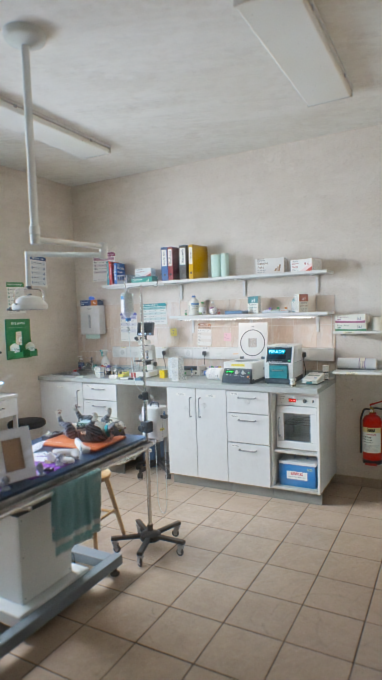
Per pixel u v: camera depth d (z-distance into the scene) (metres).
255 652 2.095
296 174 4.077
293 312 4.047
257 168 4.236
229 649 2.119
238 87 3.053
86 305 5.109
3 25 2.330
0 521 2.310
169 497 3.896
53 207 5.015
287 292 4.187
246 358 4.204
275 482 3.790
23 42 2.375
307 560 2.848
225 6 2.239
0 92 3.017
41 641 2.211
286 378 3.759
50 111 3.318
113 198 4.992
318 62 2.648
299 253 4.113
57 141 3.710
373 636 2.172
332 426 3.940
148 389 4.863
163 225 4.730
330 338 4.032
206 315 4.297
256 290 4.320
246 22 2.368
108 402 4.450
